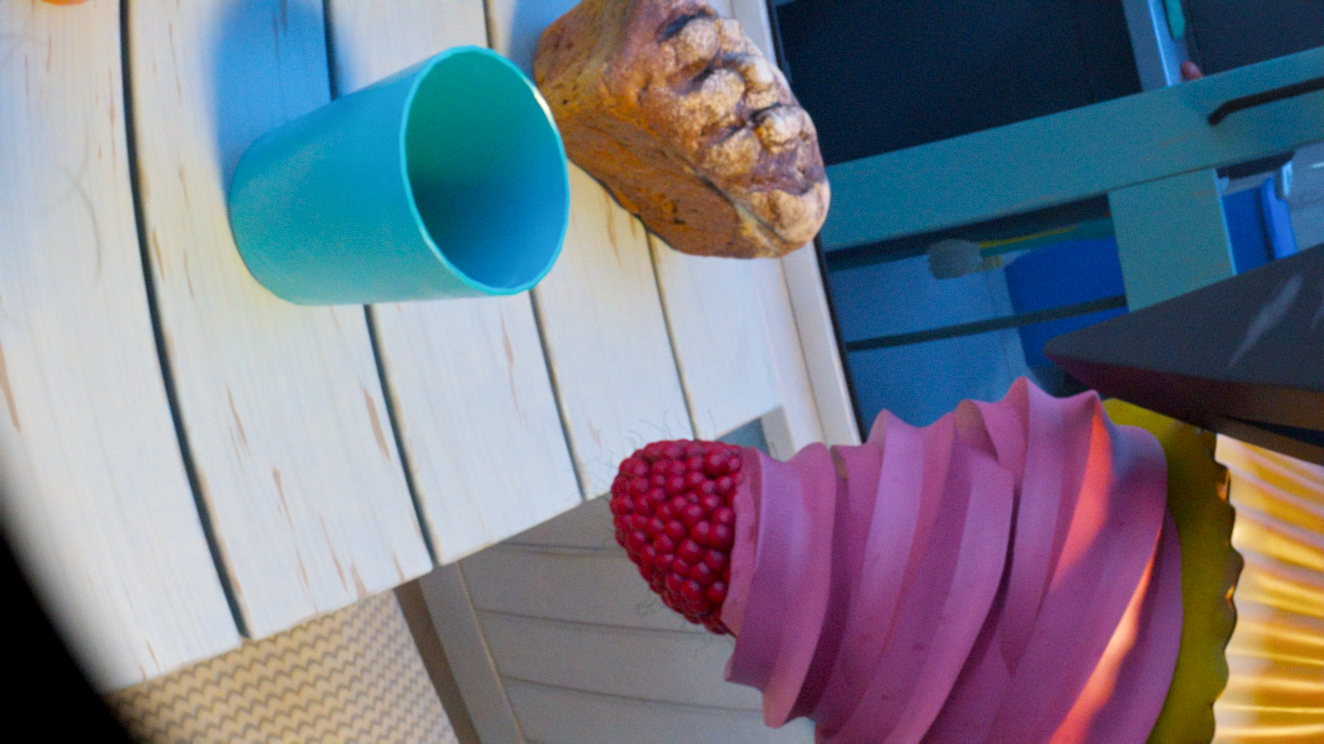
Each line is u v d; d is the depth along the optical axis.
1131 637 0.075
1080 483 0.085
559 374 0.415
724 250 0.518
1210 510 0.085
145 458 0.201
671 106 0.424
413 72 0.256
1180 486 0.091
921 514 0.085
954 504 0.085
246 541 0.227
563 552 0.880
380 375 0.320
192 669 0.304
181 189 0.249
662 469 0.092
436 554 0.309
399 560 0.288
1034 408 0.096
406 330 0.335
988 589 0.079
